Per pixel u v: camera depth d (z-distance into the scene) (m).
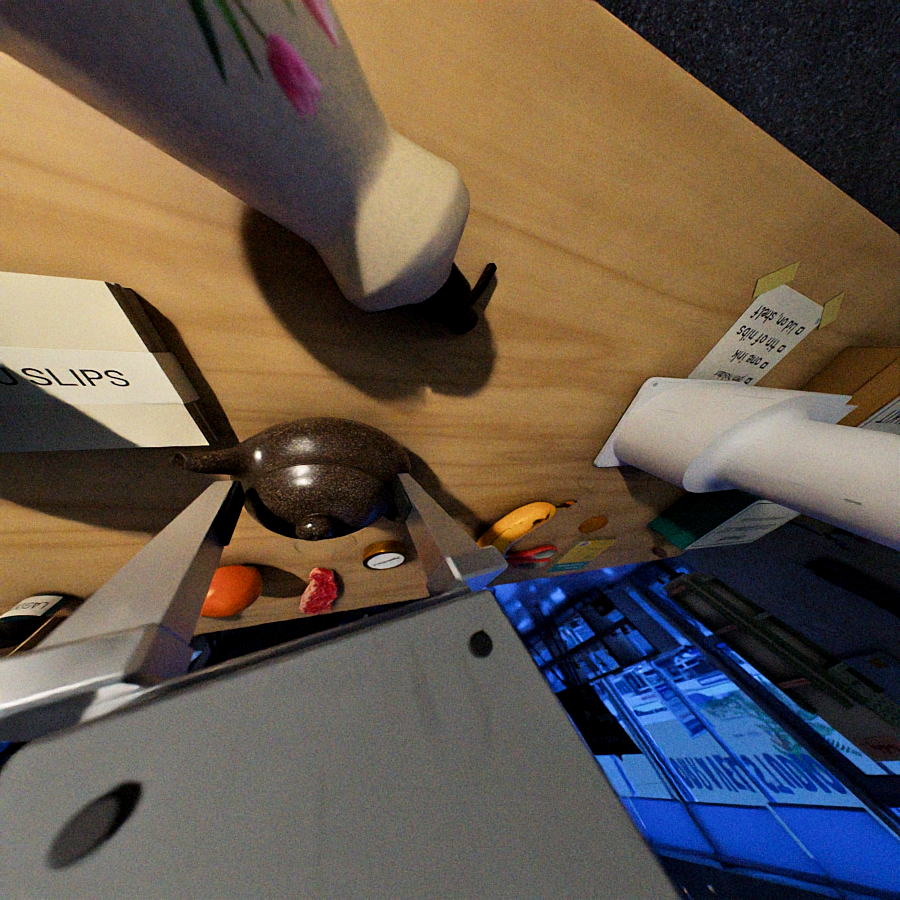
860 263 0.192
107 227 0.099
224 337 0.130
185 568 0.068
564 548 0.412
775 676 0.976
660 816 3.023
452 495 0.256
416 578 0.357
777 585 2.232
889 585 1.758
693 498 0.375
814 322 0.219
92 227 0.098
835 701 0.851
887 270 0.202
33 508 0.164
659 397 0.221
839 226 0.169
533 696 0.057
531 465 0.255
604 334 0.180
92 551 0.197
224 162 0.060
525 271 0.143
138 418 0.133
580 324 0.171
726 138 0.126
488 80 0.098
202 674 0.054
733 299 0.186
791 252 0.173
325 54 0.052
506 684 0.058
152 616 0.056
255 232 0.109
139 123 0.054
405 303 0.107
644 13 0.557
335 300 0.131
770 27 0.612
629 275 0.158
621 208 0.134
